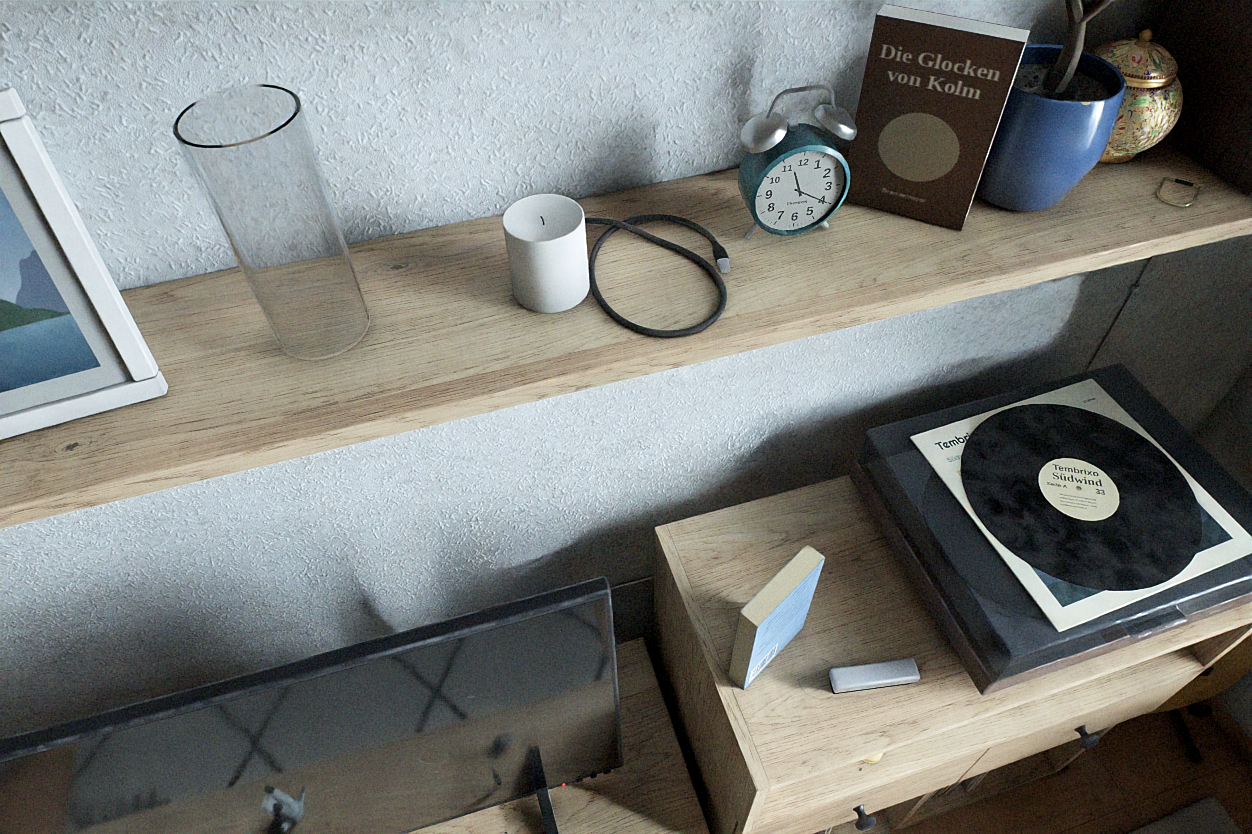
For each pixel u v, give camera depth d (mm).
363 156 714
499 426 1027
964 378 1257
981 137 686
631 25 697
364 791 1035
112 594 1048
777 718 998
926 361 1193
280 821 1031
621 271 731
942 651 1048
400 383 647
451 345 675
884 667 1003
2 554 938
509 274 734
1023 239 746
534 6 662
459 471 1069
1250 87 748
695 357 675
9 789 779
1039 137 697
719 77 758
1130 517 1009
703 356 677
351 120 687
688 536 1176
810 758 965
